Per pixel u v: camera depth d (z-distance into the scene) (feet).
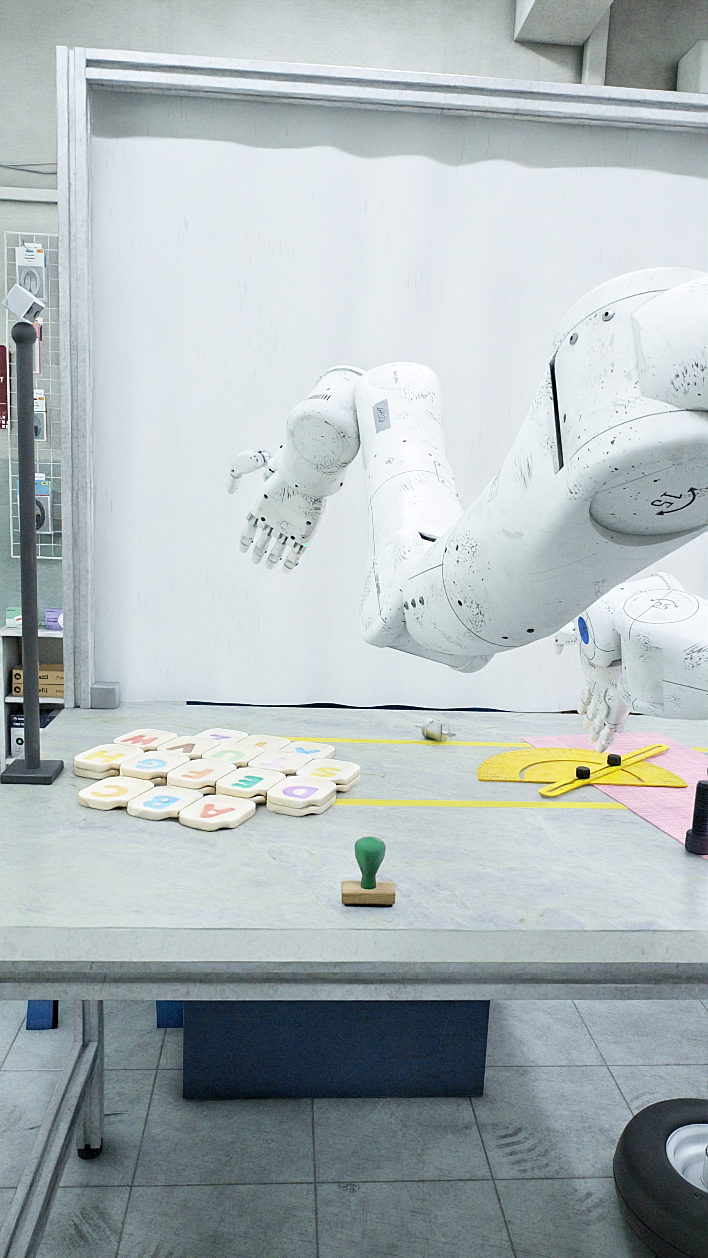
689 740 4.604
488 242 4.629
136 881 2.792
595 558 1.590
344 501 4.857
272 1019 5.581
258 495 3.423
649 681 2.742
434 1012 5.650
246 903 2.680
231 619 4.887
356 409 3.007
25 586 3.521
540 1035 6.449
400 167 4.547
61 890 2.712
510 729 4.669
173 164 4.470
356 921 2.600
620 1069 6.109
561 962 2.621
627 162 4.612
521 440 1.628
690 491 1.439
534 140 4.580
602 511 1.500
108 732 4.325
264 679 4.925
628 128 4.585
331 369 3.124
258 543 3.631
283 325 4.639
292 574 4.847
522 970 2.650
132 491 4.708
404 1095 5.735
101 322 4.590
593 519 1.527
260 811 3.407
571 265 4.679
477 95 4.341
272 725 4.560
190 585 4.852
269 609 4.867
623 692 2.851
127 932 2.514
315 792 3.453
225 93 4.337
